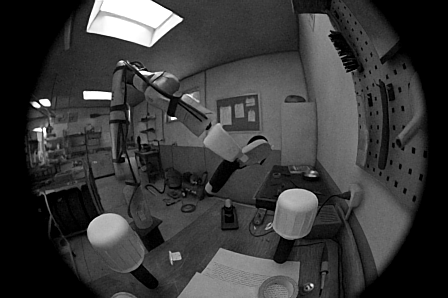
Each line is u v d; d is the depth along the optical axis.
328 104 0.646
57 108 1.050
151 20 0.931
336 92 0.475
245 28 1.020
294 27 0.860
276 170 1.053
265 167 1.816
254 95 1.764
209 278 0.211
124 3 0.411
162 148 3.078
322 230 0.287
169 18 0.895
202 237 0.404
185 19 0.798
